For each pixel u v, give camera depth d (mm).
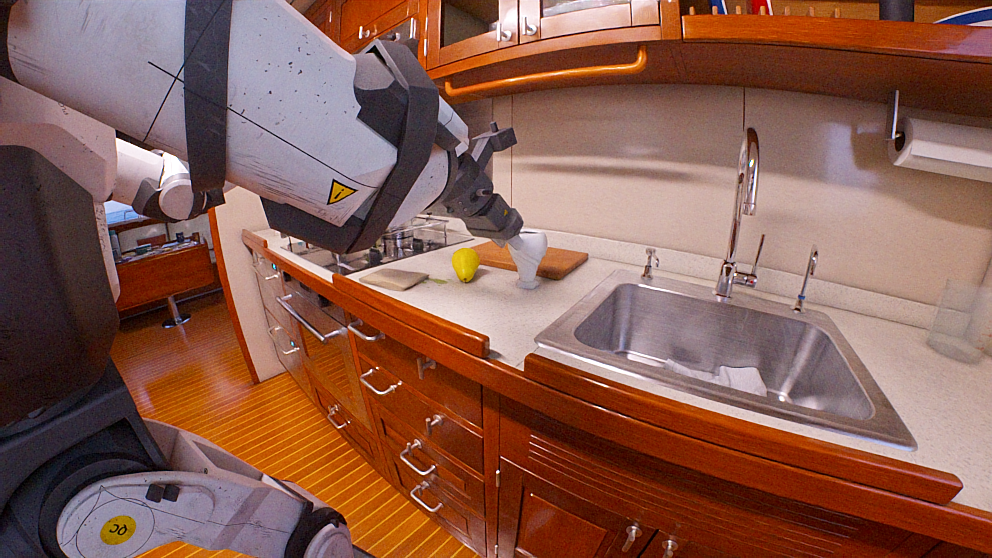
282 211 146
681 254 754
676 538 332
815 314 491
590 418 332
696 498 305
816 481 178
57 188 91
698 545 310
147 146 2178
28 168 71
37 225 81
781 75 419
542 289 673
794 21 279
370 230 199
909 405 209
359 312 610
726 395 313
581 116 836
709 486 292
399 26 736
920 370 258
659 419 280
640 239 830
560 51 545
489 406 499
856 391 274
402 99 136
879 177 399
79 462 118
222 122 84
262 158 108
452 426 587
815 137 478
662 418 278
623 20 447
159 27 52
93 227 126
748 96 553
